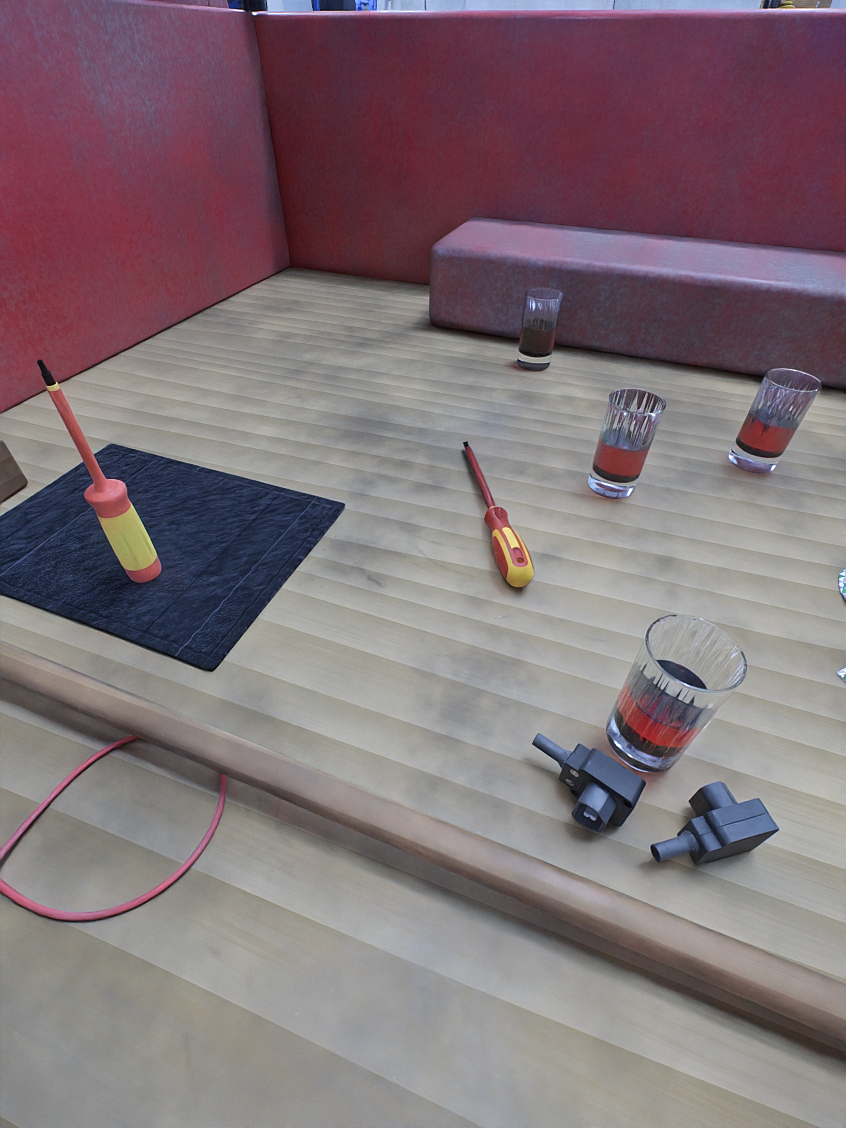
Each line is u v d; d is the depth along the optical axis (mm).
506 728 400
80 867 329
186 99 876
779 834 348
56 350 781
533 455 673
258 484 613
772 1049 272
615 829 349
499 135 948
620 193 939
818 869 333
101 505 430
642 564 531
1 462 576
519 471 647
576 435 710
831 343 773
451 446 686
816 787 371
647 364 876
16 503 590
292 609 483
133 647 450
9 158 664
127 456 653
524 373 846
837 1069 267
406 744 390
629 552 544
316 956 298
